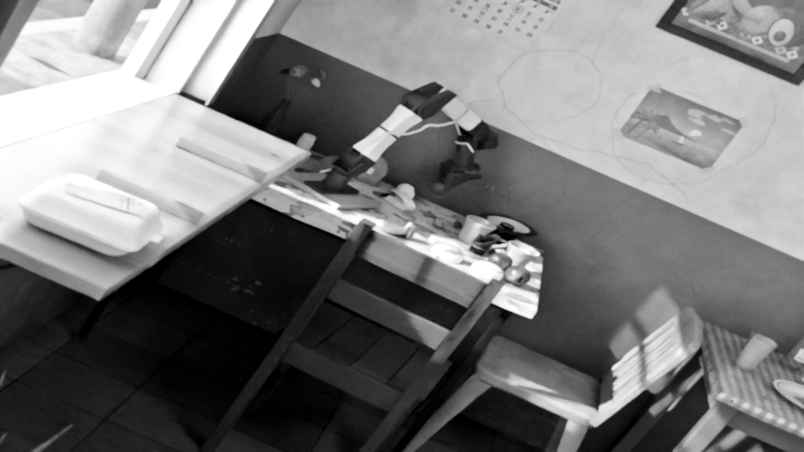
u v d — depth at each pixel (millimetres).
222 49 3187
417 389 3098
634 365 3774
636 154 3880
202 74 3214
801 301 3956
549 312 4078
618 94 3830
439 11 3819
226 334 4059
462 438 4049
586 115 3863
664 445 4170
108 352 3593
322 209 3399
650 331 4053
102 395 3341
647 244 3965
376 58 3895
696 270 3970
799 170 3829
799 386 3641
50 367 3369
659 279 3995
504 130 3912
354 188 3660
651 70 3795
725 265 3952
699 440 3421
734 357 3715
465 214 4013
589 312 4060
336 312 3483
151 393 3465
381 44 3879
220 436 3255
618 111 3846
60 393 3259
